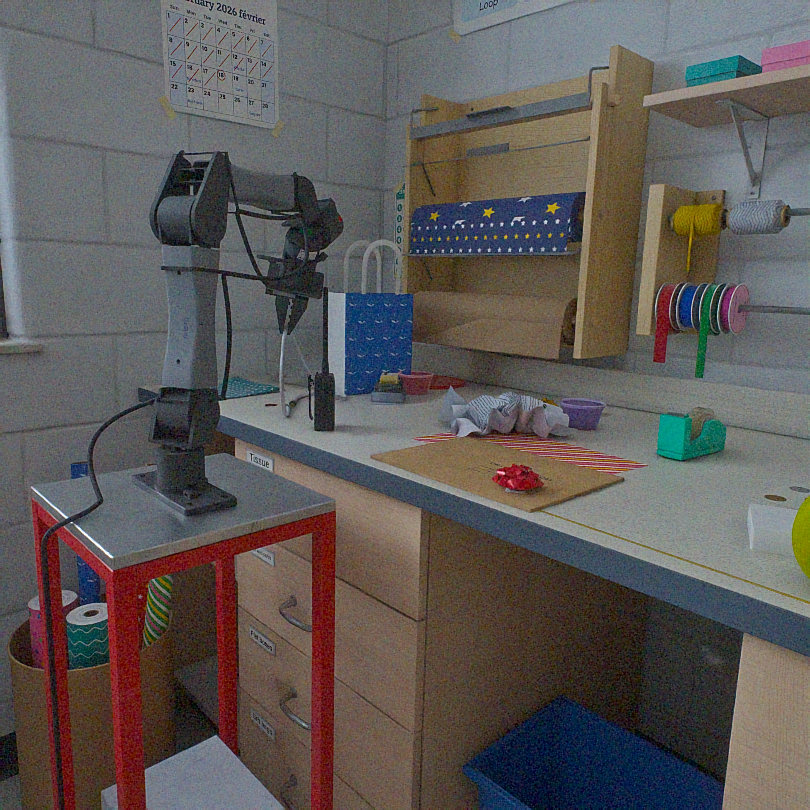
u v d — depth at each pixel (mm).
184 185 934
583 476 915
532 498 816
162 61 1496
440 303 1598
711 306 1171
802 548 591
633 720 1519
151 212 891
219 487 973
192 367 901
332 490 1068
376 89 1911
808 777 589
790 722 595
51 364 1433
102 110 1427
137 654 766
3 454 1397
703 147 1310
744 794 632
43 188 1373
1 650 1454
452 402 1256
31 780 1287
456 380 1732
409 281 1692
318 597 948
